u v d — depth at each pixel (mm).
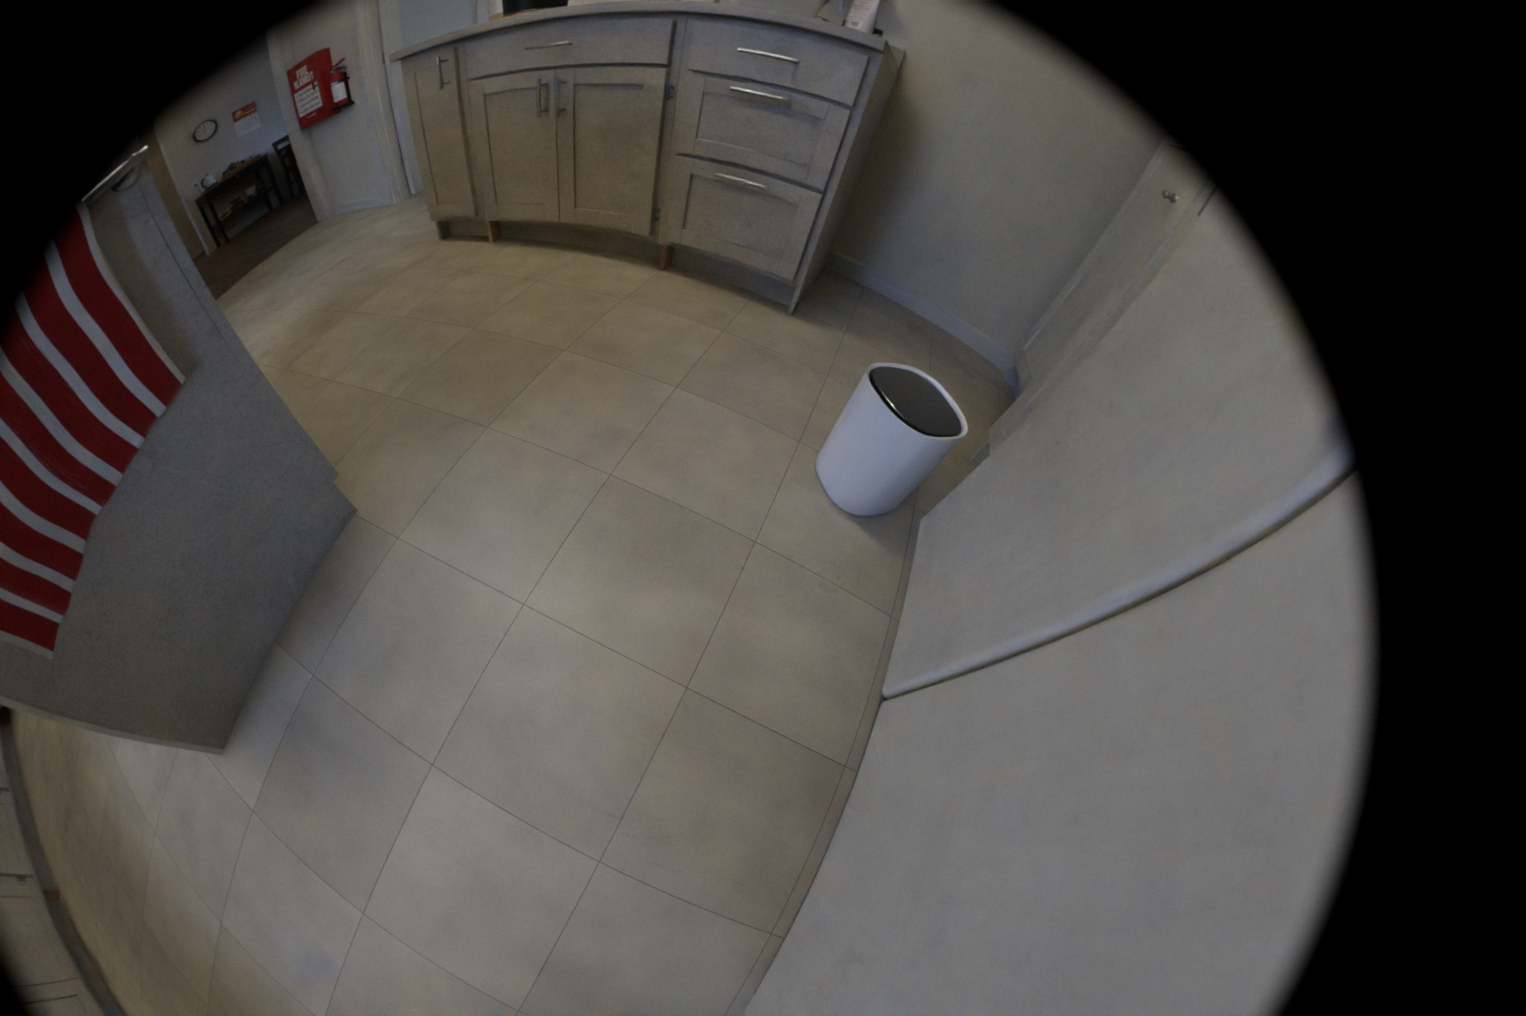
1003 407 1043
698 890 599
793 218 715
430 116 530
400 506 739
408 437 789
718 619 723
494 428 806
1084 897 154
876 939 334
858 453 668
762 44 258
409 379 843
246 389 364
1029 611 338
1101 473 257
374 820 581
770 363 934
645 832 619
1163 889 97
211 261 1406
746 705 686
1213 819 81
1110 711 199
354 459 766
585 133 614
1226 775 81
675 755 655
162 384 202
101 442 154
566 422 821
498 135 630
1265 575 67
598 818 619
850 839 490
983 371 1098
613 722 662
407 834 582
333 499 653
